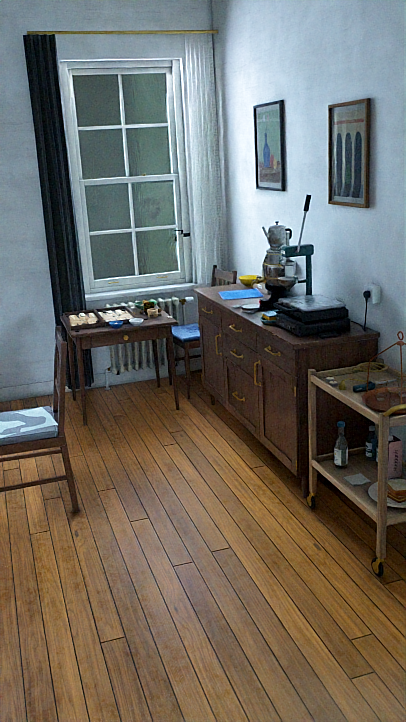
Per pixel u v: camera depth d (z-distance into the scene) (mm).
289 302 3552
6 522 3545
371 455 3397
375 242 3381
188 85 5064
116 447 4384
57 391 3603
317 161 3837
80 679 2451
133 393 5363
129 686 2402
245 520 3434
